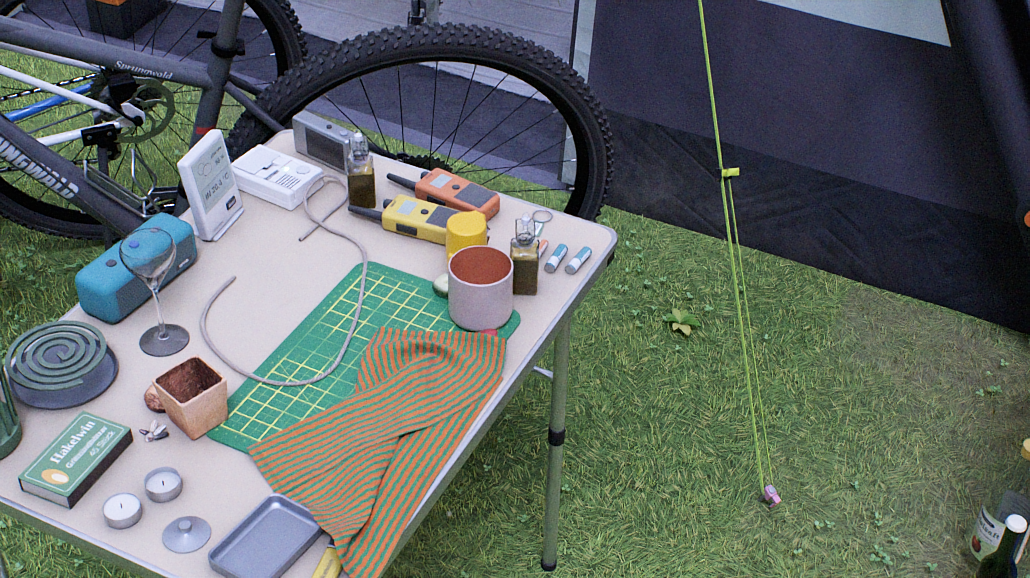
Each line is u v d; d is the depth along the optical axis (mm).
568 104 2395
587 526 2376
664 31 2827
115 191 2327
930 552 2351
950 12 2434
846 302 2859
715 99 2856
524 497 2423
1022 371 2709
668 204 3028
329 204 1900
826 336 2775
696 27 2791
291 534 1446
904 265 2846
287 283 1766
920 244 2806
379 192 1925
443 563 2300
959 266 2794
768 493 2386
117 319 1689
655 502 2422
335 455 1525
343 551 1399
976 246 2756
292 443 1542
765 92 2796
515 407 2596
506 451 2507
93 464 1489
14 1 2465
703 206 2994
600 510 2404
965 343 2769
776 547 2350
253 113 2234
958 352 2748
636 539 2356
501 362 1646
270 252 1815
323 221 1870
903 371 2695
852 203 2828
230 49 2155
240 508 1474
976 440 2560
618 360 2702
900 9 2592
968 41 2430
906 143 2716
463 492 2428
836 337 2773
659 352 2725
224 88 2202
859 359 2724
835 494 2447
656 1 2802
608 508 2408
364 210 1860
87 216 2878
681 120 2917
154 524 1454
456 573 2290
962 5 2402
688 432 2557
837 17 2652
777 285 2896
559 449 2112
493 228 1868
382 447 1528
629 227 3039
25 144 2197
